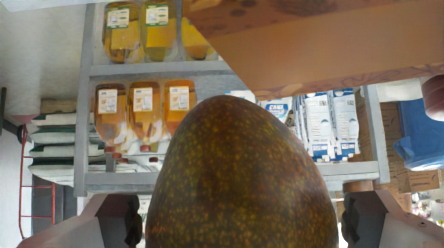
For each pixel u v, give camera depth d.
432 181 2.780
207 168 0.113
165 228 0.112
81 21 1.821
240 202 0.106
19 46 2.002
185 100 1.343
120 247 0.112
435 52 0.057
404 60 0.060
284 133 0.128
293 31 0.050
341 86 0.071
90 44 1.367
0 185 3.147
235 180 0.109
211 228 0.104
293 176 0.115
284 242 0.103
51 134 2.738
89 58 1.352
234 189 0.108
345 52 0.057
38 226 5.069
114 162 1.671
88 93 1.323
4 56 2.099
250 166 0.111
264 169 0.111
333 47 0.055
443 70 0.064
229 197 0.107
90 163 2.743
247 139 0.117
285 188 0.111
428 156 2.197
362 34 0.051
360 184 1.321
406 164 2.406
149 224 0.122
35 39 1.947
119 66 1.346
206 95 1.544
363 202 0.111
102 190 1.234
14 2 0.237
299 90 0.073
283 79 0.067
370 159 2.854
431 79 0.163
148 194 1.311
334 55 0.058
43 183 5.236
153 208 0.122
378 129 1.306
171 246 0.108
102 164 2.723
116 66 1.346
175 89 1.352
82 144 1.266
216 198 0.107
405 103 2.462
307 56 0.058
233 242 0.102
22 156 3.360
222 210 0.105
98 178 1.238
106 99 1.335
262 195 0.107
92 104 2.852
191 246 0.104
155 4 1.456
